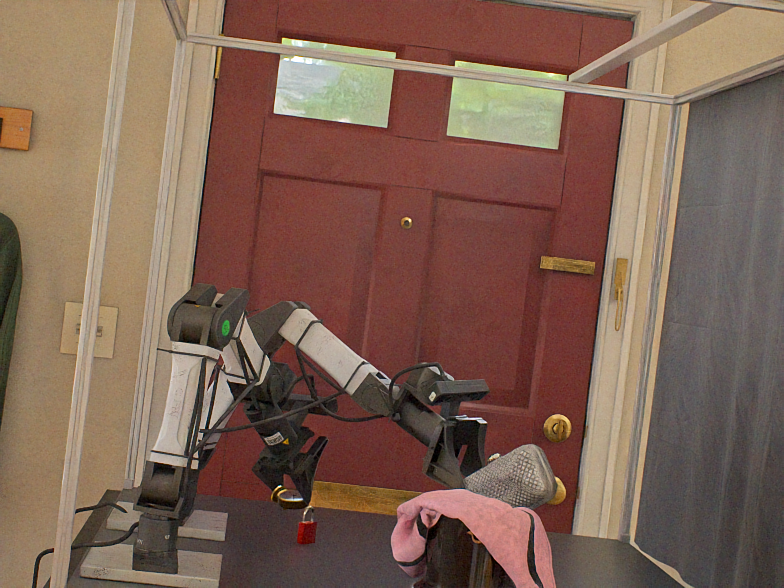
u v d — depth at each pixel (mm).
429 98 3670
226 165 3636
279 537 3030
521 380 3710
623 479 3723
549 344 3705
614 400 3699
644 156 3691
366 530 3228
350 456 3675
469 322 3693
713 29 3714
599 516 3705
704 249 3227
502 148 3687
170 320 2624
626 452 3722
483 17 3675
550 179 3696
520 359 3706
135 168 3616
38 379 3611
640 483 3726
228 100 3633
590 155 3702
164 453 2583
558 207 3701
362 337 3682
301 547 2954
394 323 3676
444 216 3687
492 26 3677
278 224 3653
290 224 3655
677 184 3716
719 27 3715
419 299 3679
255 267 3659
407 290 3676
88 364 2183
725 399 2990
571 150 3698
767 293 2814
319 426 3667
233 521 3145
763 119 2951
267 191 3656
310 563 2810
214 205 3636
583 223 3705
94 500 3627
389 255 3671
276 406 2896
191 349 2605
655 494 3347
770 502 2641
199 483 3649
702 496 3036
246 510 3296
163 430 2597
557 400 3710
